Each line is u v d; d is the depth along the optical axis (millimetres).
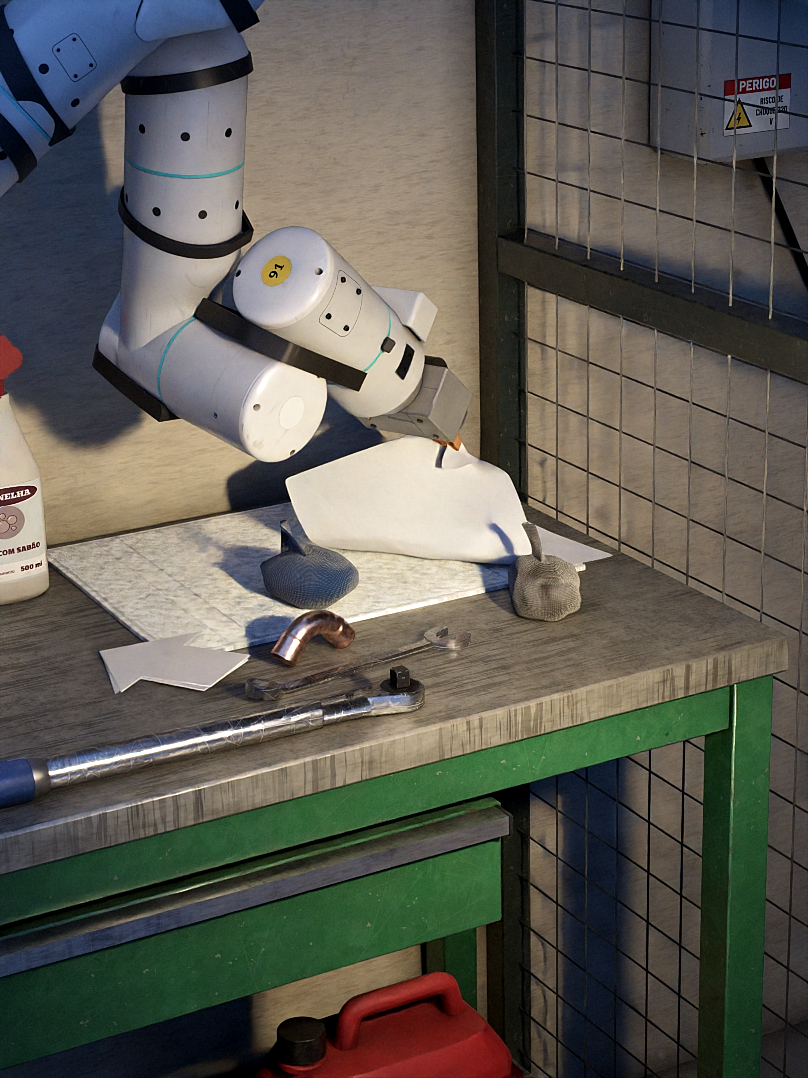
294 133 2426
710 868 2221
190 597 2247
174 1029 2671
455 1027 2426
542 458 2698
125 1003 1908
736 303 2229
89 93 1873
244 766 1897
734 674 2113
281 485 2537
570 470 2722
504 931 2819
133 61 1884
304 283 2022
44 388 2369
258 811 1920
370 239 2505
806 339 2102
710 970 2254
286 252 2044
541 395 2672
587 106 2592
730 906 2207
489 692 2027
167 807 1858
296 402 2056
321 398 2081
